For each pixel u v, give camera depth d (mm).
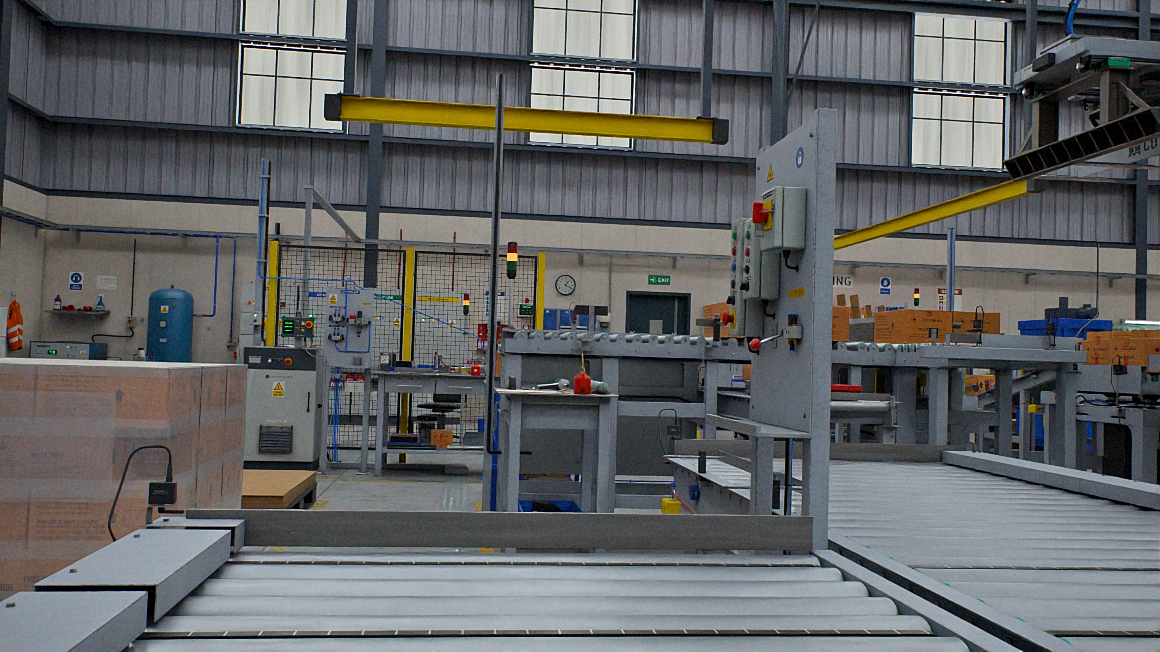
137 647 1297
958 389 5821
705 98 6145
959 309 15349
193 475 3469
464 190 14653
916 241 15304
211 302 13948
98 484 3068
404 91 14592
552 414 4283
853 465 4046
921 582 1829
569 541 2024
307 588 1665
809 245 2232
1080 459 5933
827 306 2210
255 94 14325
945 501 3070
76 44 14061
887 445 4228
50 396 3058
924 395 5804
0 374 3040
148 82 14143
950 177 15625
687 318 14801
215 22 14174
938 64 15702
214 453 3751
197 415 3483
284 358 7710
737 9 15286
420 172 14597
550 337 5064
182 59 14241
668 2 15146
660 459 5617
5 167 12891
